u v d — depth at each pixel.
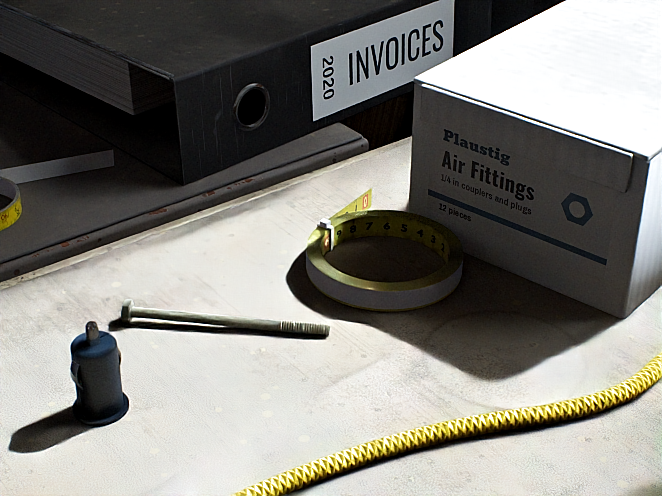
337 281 0.618
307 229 0.689
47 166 0.812
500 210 0.638
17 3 0.908
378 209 0.709
